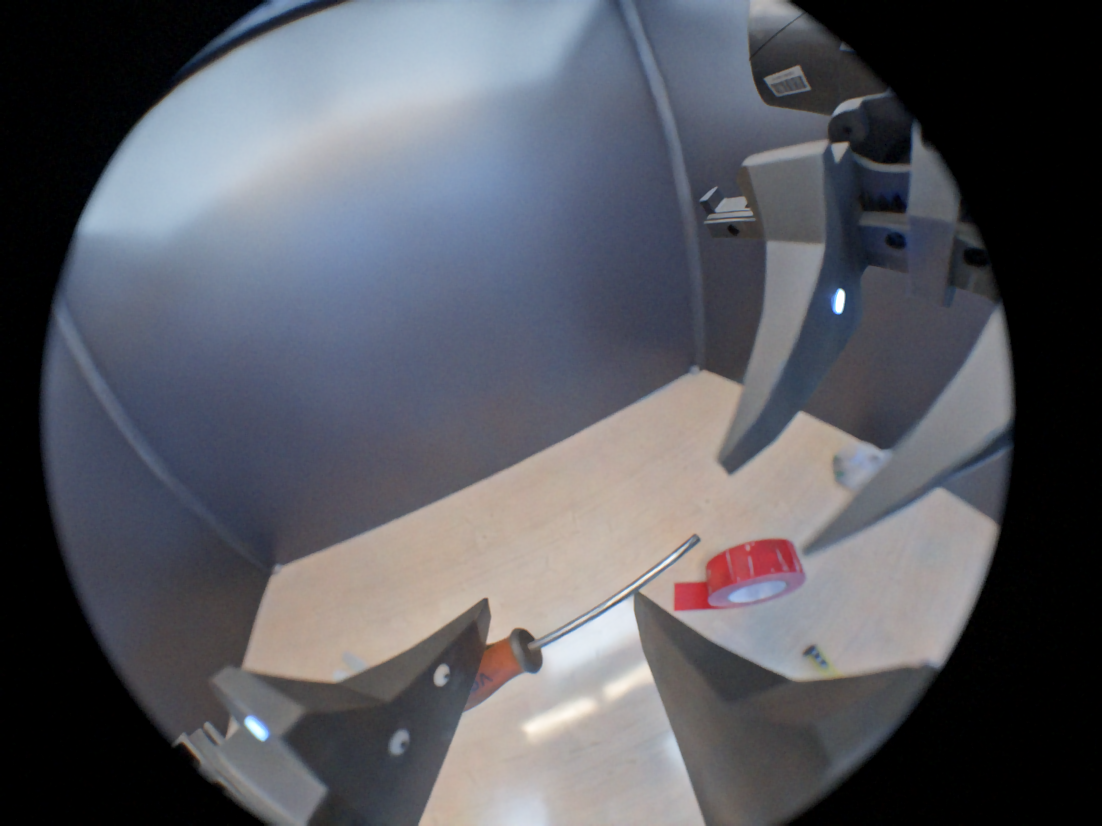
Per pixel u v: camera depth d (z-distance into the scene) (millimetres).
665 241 453
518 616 299
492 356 446
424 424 455
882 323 195
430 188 299
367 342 364
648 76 273
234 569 354
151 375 217
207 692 148
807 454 322
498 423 506
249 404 321
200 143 125
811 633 150
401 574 399
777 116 174
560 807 103
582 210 381
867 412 257
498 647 74
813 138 154
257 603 364
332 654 280
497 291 401
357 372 377
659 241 449
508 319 427
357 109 205
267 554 437
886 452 202
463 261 363
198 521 318
